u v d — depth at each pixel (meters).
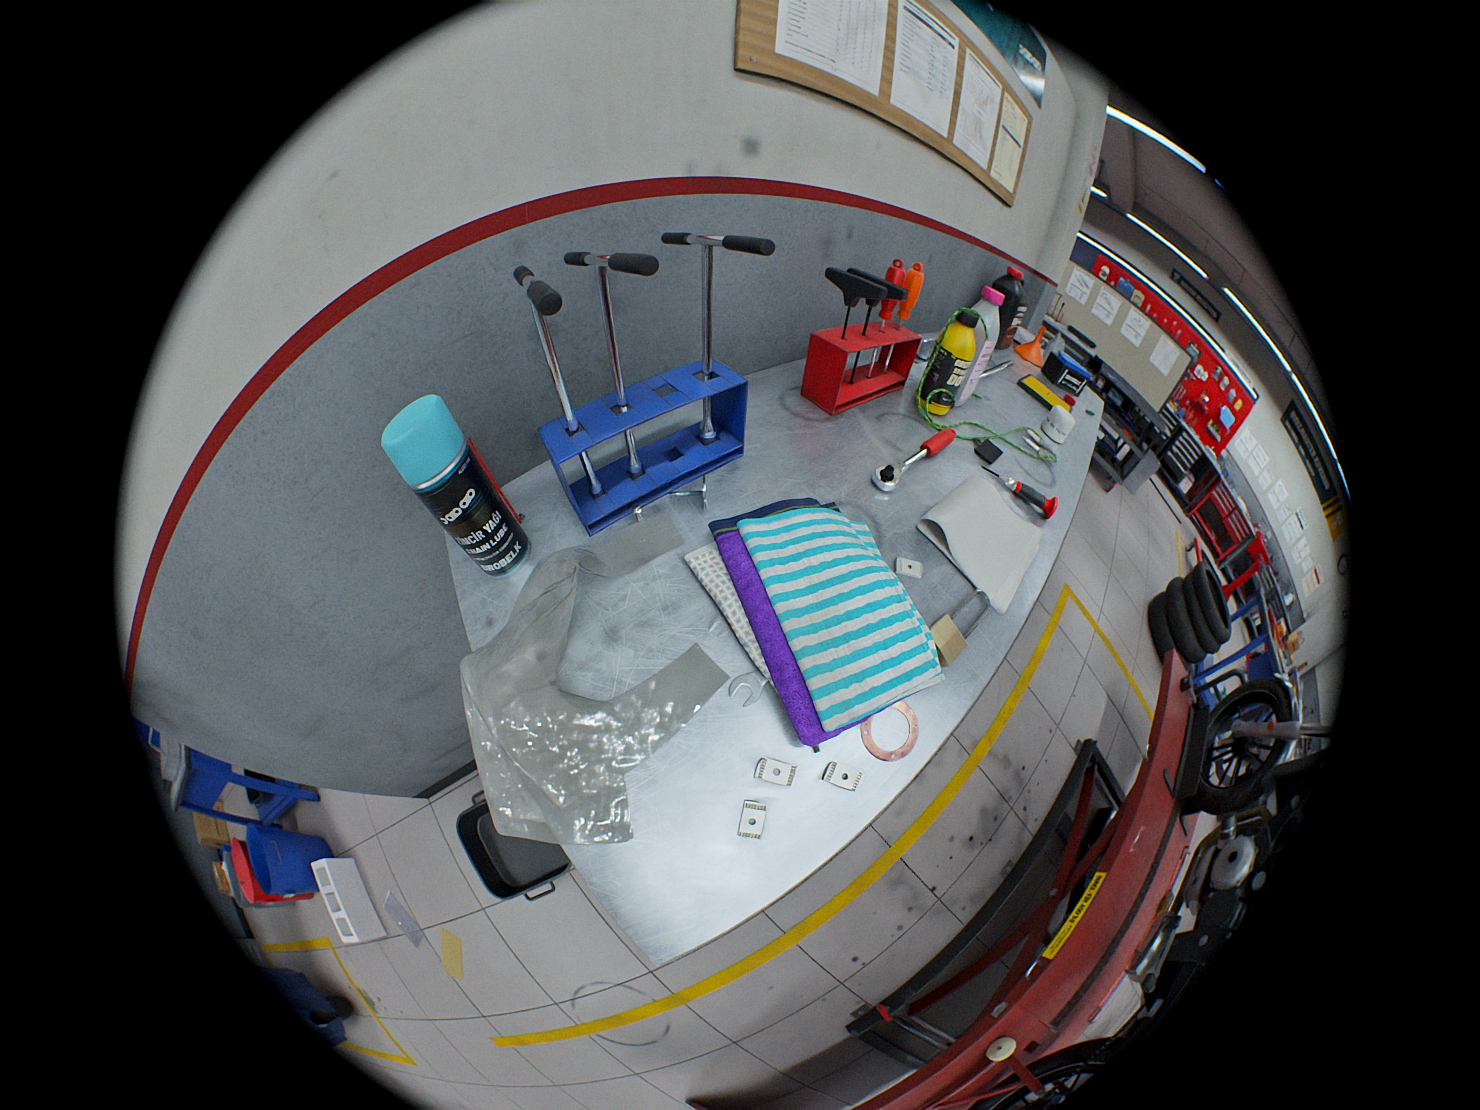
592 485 0.356
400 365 0.214
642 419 0.304
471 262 0.191
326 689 0.336
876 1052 0.378
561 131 0.125
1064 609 1.338
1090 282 1.226
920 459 0.455
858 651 0.279
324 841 0.551
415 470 0.195
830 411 0.488
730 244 0.207
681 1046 0.447
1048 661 1.203
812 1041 0.458
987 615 0.334
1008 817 0.884
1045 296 0.883
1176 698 0.580
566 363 0.354
